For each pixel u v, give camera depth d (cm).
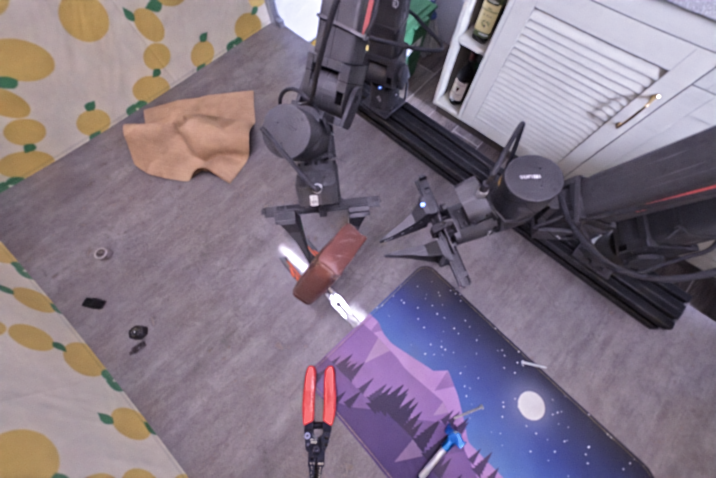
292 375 50.9
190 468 46.6
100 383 47.9
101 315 53.9
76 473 35.9
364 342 52.6
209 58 73.0
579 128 118.3
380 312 54.3
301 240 42.5
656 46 87.2
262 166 64.3
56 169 63.6
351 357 51.8
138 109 69.0
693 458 47.8
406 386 50.4
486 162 60.3
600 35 92.9
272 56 74.7
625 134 108.9
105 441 41.2
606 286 52.9
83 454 38.0
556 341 53.0
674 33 83.3
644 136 105.6
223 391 50.0
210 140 60.4
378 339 52.8
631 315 54.1
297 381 50.6
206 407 49.2
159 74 67.3
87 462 37.6
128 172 63.6
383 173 63.9
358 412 49.1
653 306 51.9
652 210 31.1
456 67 146.8
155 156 60.8
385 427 48.4
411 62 168.1
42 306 52.2
